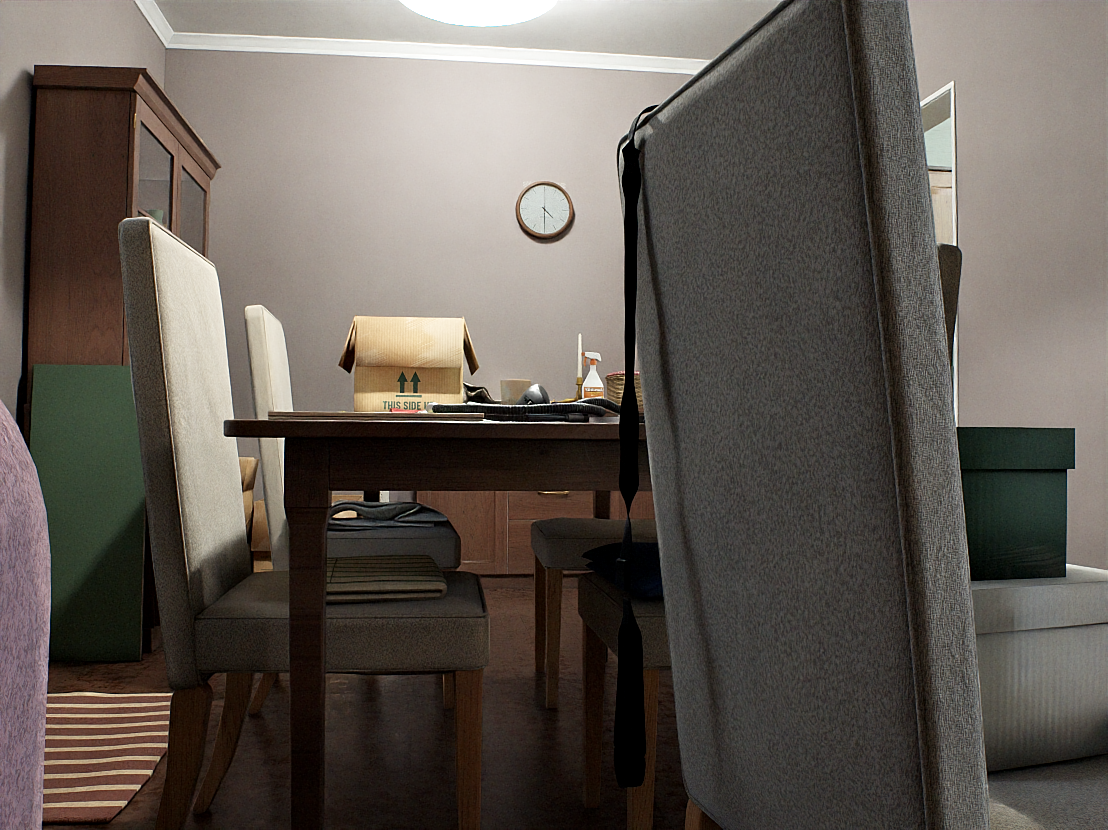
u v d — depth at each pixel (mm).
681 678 1016
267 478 2510
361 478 1374
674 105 885
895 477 627
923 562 623
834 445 685
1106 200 2755
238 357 4868
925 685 625
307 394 4909
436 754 2217
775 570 784
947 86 3618
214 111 4872
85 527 3065
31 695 255
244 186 4885
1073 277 2905
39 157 3166
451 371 2763
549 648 2602
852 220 635
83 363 3175
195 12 4568
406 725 2435
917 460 622
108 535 3071
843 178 638
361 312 4950
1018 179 3186
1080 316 2872
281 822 1810
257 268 4887
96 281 3184
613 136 5134
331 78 4950
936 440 626
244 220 4882
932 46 3741
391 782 2034
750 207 758
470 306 5022
